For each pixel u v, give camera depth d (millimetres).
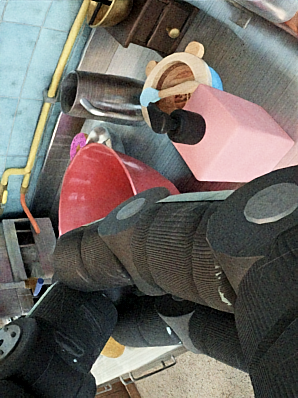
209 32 435
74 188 555
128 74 633
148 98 475
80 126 822
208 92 288
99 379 800
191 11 448
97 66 691
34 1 502
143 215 66
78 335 76
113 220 76
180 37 482
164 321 83
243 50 384
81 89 473
